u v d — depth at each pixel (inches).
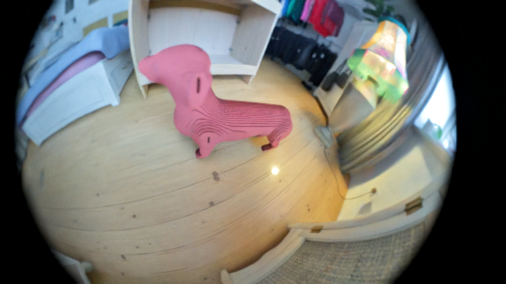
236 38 39.40
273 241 11.85
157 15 18.73
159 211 11.41
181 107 10.83
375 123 17.79
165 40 28.44
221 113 13.24
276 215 15.31
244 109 14.42
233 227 12.97
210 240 10.78
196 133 13.49
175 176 15.99
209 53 43.11
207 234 11.36
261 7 22.57
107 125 15.83
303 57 59.72
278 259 6.44
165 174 15.59
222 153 21.27
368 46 8.90
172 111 24.50
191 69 7.35
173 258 6.91
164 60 6.62
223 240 11.18
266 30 26.01
